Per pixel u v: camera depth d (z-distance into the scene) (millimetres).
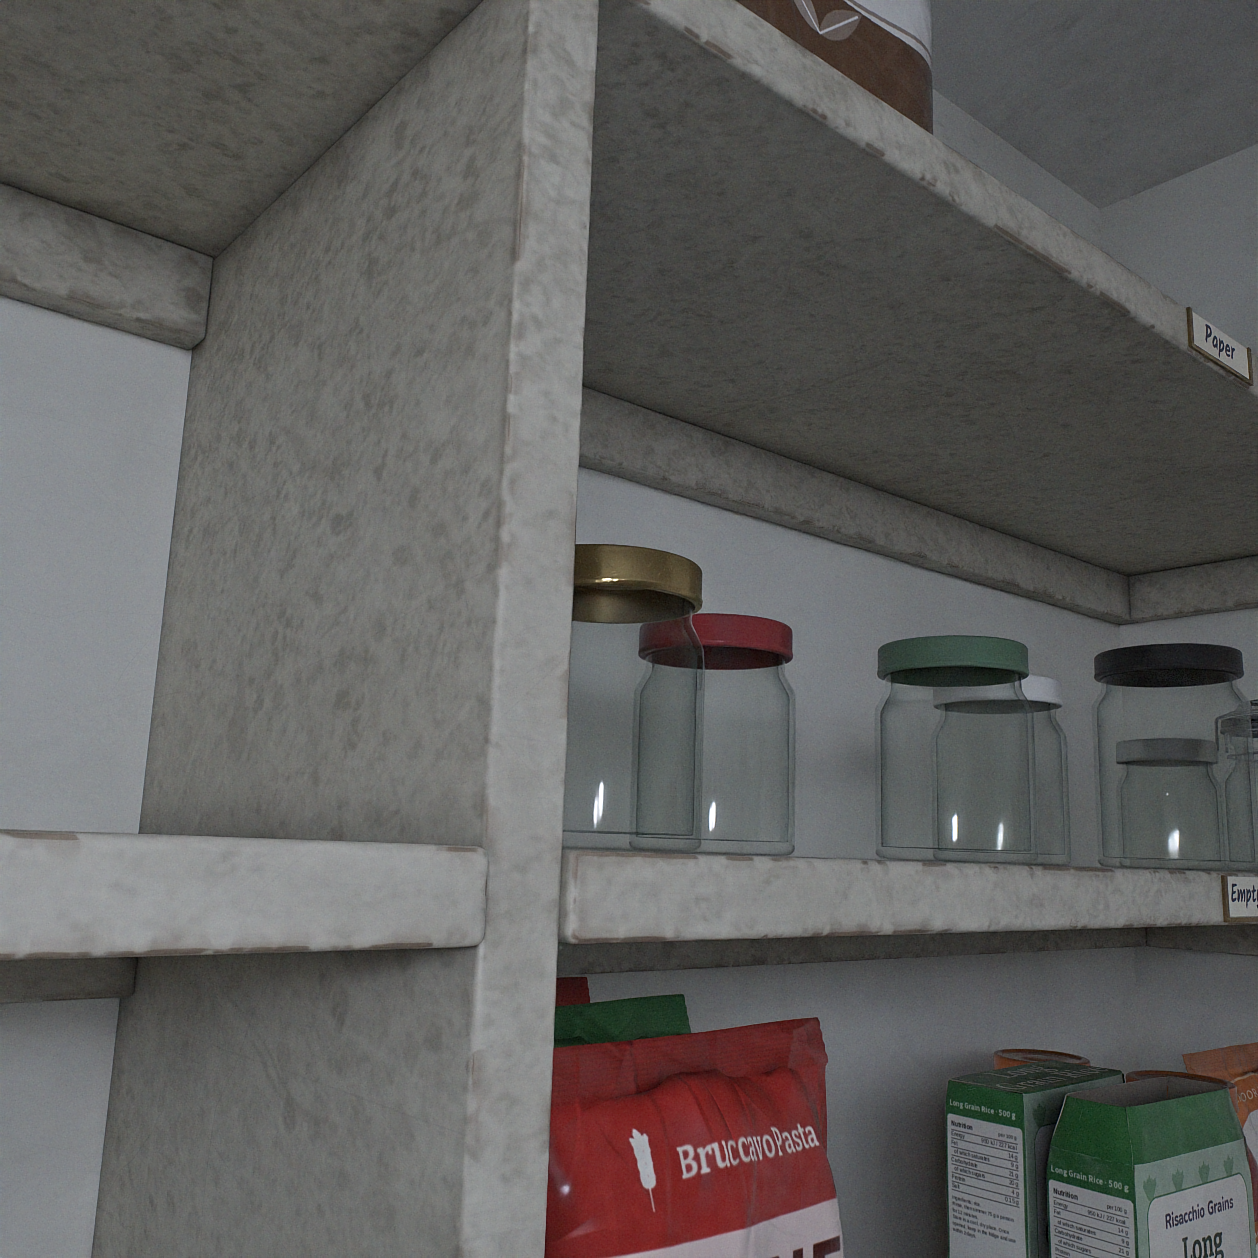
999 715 916
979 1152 584
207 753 441
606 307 560
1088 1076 625
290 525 412
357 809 343
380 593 352
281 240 461
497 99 341
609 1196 343
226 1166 375
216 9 367
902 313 555
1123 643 1053
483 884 283
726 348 601
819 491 776
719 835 706
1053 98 974
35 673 473
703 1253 352
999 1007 868
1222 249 1036
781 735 752
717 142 427
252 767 407
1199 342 591
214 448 486
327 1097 331
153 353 520
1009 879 425
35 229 475
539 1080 290
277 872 250
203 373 512
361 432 378
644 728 678
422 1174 288
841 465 773
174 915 235
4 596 469
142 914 231
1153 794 1012
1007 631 938
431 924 272
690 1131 368
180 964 431
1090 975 955
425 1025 297
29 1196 449
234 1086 379
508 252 323
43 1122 455
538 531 311
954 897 403
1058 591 958
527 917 294
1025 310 548
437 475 335
